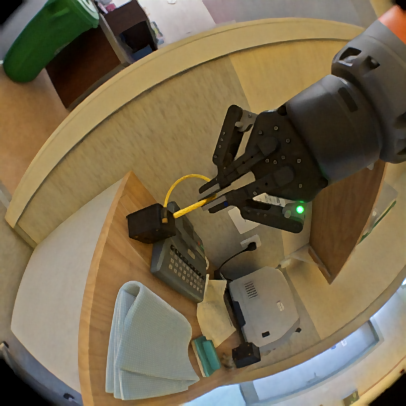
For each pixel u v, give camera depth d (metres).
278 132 0.116
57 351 0.068
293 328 0.405
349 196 0.370
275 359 0.575
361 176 0.293
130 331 0.123
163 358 0.129
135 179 0.389
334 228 0.515
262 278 0.617
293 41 0.280
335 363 0.816
